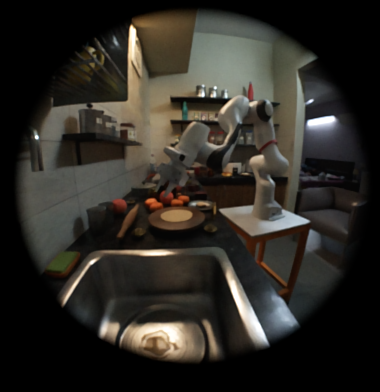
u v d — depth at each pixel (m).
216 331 0.395
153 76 2.091
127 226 0.606
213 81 2.184
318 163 4.994
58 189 0.463
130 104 1.261
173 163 0.559
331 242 1.879
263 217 0.940
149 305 0.482
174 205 0.852
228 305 0.356
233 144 0.628
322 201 1.815
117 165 1.000
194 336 0.385
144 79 1.772
